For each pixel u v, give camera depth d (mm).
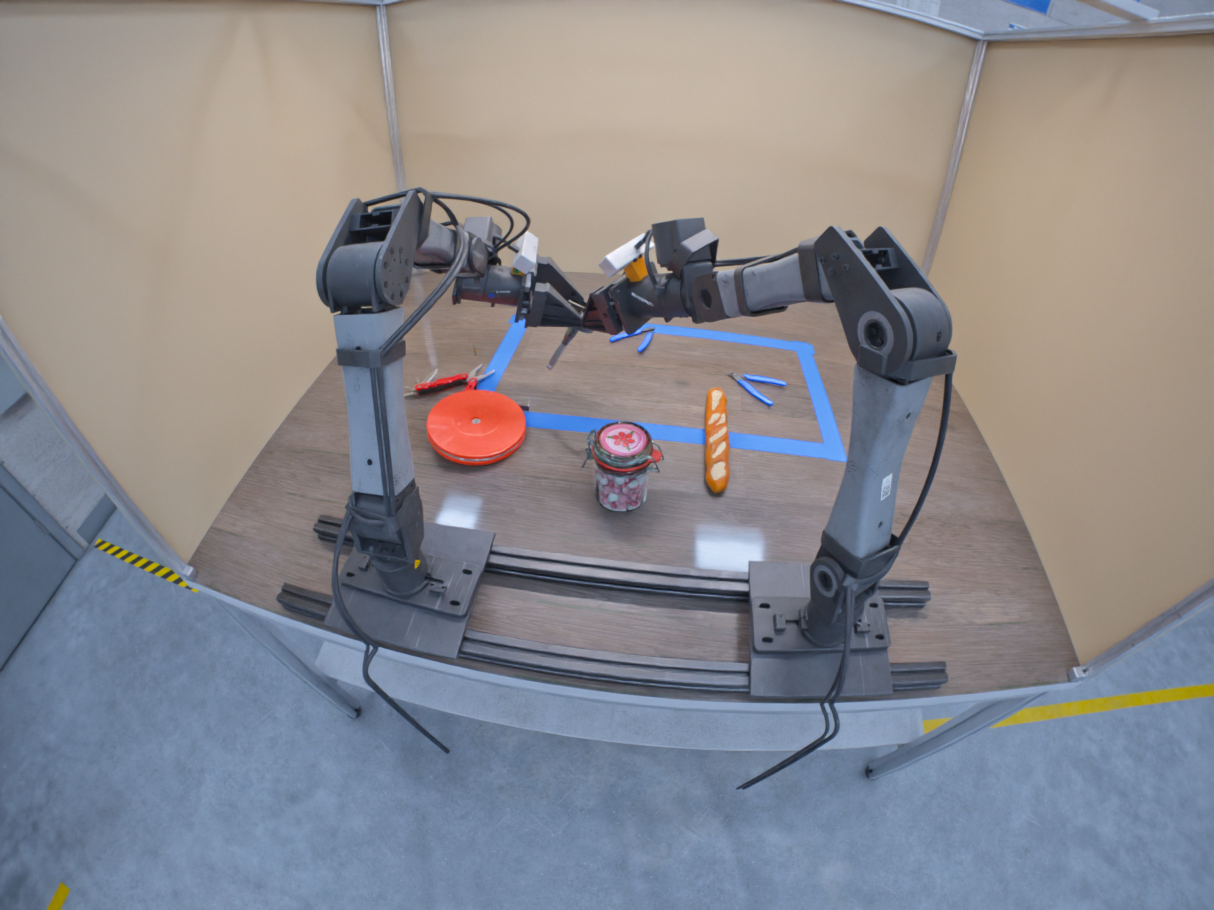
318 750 1060
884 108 844
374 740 1103
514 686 612
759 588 602
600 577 629
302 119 735
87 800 793
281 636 843
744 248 1203
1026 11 1792
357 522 518
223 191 605
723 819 966
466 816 978
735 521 726
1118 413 470
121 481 505
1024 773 892
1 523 1051
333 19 696
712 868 875
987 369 846
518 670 567
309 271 906
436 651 544
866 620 546
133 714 1016
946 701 510
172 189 500
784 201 1087
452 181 1175
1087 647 476
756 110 934
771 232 1155
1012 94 612
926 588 591
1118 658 405
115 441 490
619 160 1090
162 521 590
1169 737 831
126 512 503
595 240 1259
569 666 542
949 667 525
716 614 618
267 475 795
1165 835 650
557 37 873
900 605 596
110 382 470
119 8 312
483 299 754
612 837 949
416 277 1359
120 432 498
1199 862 576
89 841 718
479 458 789
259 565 657
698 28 814
